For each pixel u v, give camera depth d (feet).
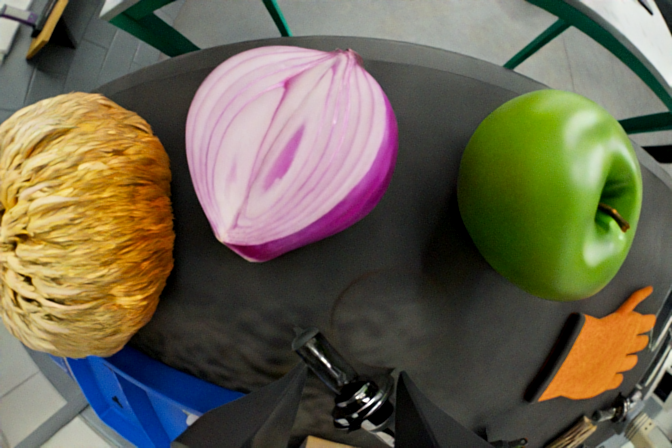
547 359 0.383
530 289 0.195
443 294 0.389
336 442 0.493
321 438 0.495
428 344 0.409
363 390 0.347
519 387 0.405
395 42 0.333
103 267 0.213
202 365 0.491
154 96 0.386
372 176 0.192
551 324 0.369
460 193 0.265
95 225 0.199
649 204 0.262
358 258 0.396
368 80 0.206
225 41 3.269
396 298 0.400
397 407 0.336
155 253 0.315
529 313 0.373
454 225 0.366
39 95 1.353
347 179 0.192
